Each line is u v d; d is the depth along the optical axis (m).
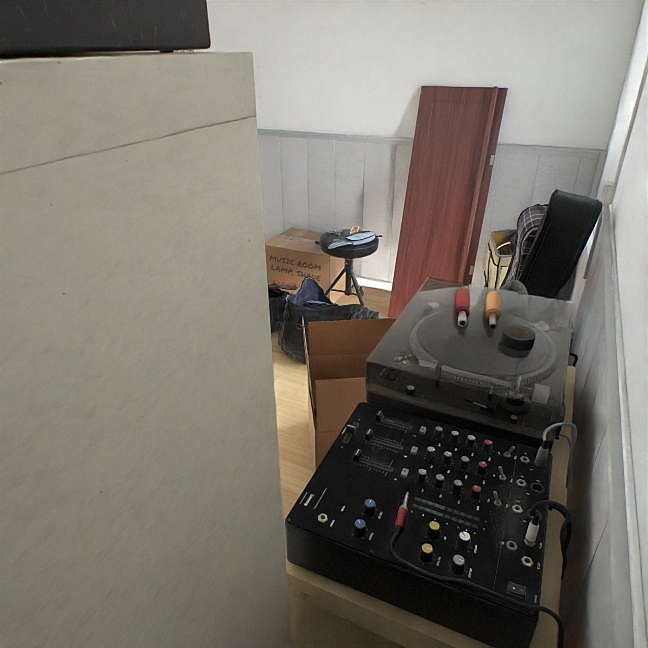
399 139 2.990
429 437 0.897
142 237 0.352
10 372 0.282
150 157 0.344
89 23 0.312
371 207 3.269
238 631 0.636
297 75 3.109
